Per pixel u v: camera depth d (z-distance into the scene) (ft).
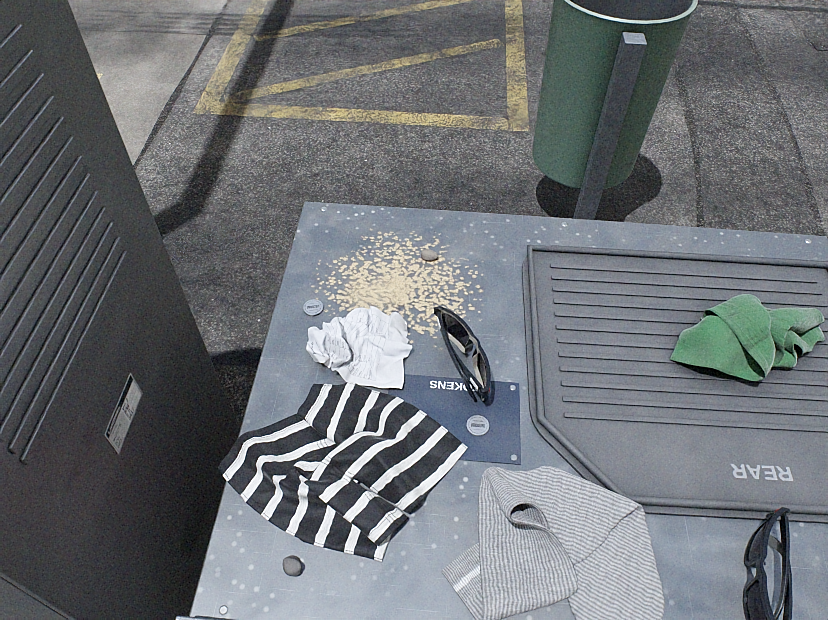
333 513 2.263
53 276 2.092
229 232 6.711
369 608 2.073
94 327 2.369
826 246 3.136
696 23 9.640
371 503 2.220
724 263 3.033
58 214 2.116
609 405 2.540
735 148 7.683
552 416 2.508
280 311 2.850
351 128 7.868
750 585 2.060
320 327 2.795
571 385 2.589
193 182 7.214
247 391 5.494
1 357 1.863
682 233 3.182
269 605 2.076
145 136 7.740
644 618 2.044
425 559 2.174
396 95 8.328
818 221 6.884
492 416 2.519
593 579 2.122
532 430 2.487
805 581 2.128
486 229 3.187
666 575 2.143
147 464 2.925
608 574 2.133
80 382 2.322
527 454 2.423
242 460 2.384
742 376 2.568
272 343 2.739
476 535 2.227
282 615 2.057
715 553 2.189
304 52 8.995
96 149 2.316
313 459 2.365
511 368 2.668
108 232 2.420
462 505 2.296
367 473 2.302
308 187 7.169
